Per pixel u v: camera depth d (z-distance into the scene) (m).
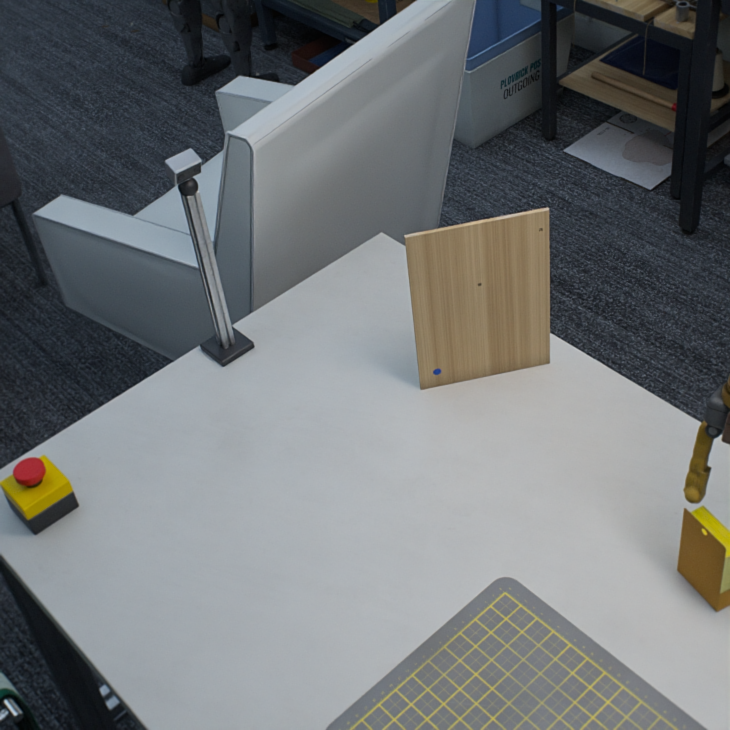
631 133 3.500
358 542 1.472
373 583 1.423
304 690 1.320
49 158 3.680
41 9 4.518
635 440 1.564
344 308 1.823
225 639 1.380
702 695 1.274
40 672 2.251
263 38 4.091
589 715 1.264
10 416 2.801
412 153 2.270
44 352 2.970
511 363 1.674
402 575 1.428
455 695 1.296
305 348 1.759
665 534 1.443
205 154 3.622
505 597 1.388
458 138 3.552
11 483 1.526
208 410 1.675
